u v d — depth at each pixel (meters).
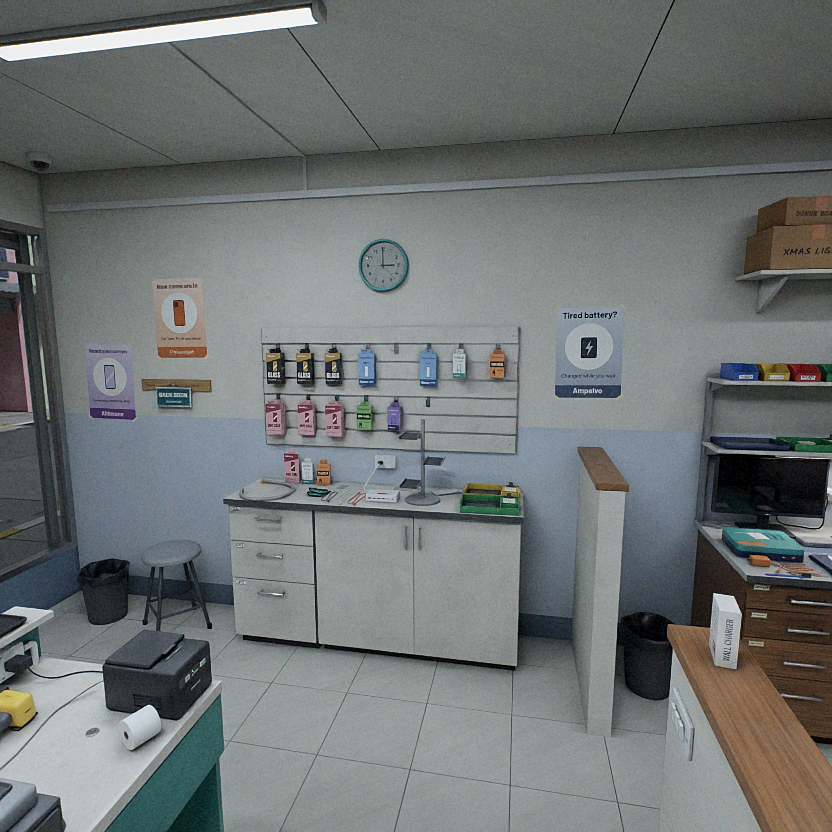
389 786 2.097
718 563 2.548
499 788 2.087
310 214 3.023
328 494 2.965
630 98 2.270
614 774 2.152
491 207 2.829
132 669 1.198
